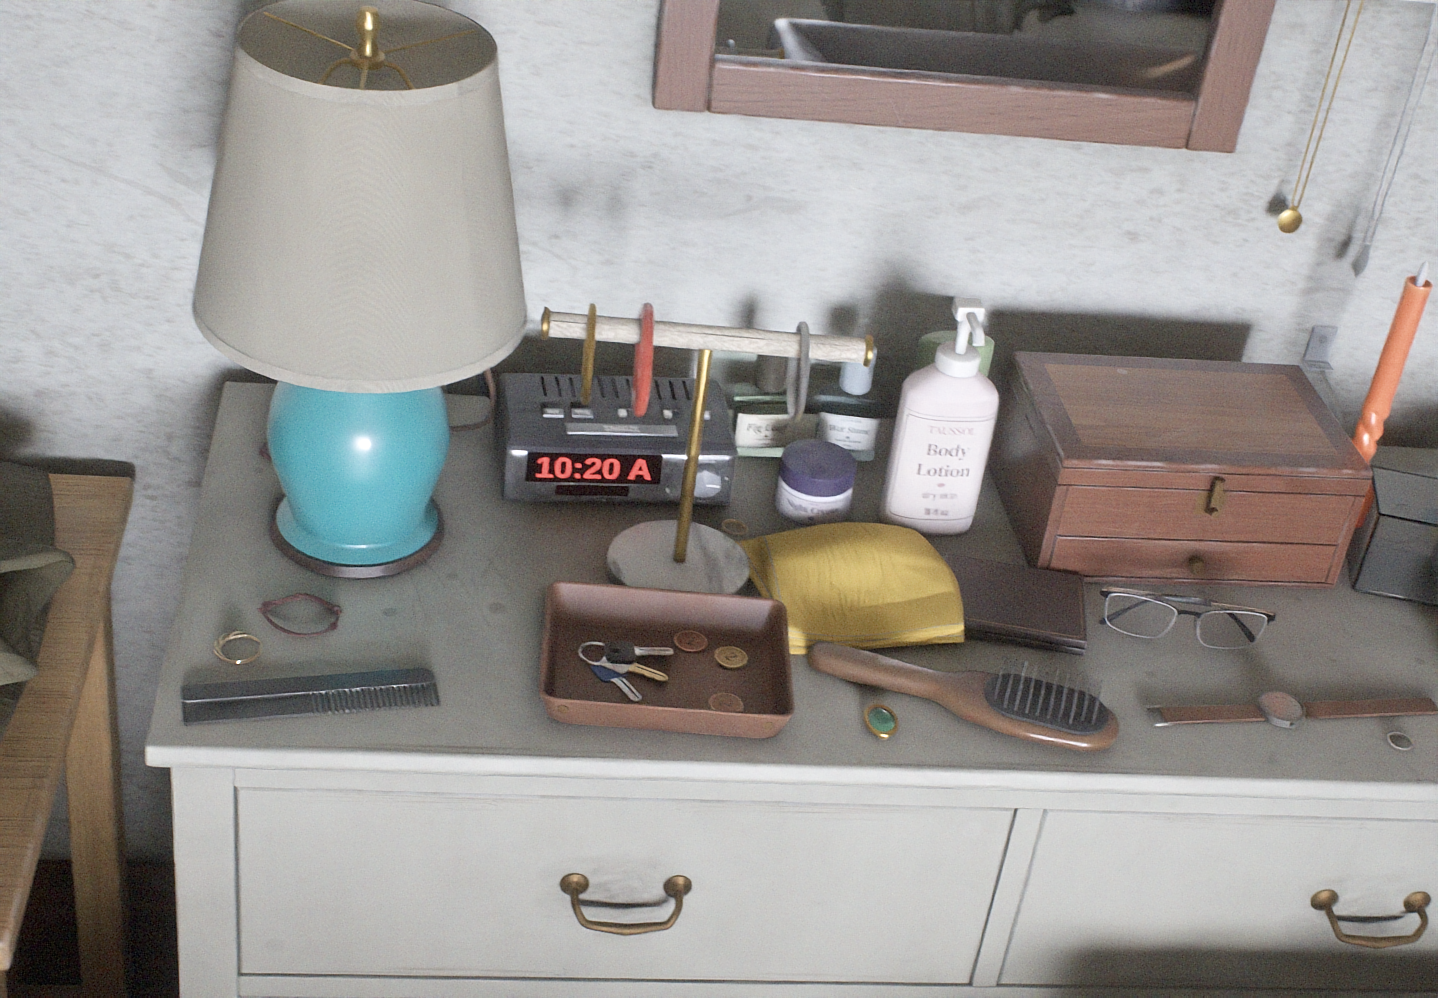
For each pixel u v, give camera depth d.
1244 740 1.493
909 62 1.650
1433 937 1.587
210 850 1.416
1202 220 1.772
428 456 1.495
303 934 1.470
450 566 1.552
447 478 1.652
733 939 1.515
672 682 1.461
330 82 1.468
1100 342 1.832
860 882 1.494
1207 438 1.621
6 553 1.521
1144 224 1.768
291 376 1.367
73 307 1.716
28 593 1.507
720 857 1.467
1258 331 1.841
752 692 1.463
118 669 1.932
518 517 1.618
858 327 1.799
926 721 1.466
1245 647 1.591
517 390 1.659
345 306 1.345
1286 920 1.560
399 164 1.313
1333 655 1.596
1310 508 1.623
